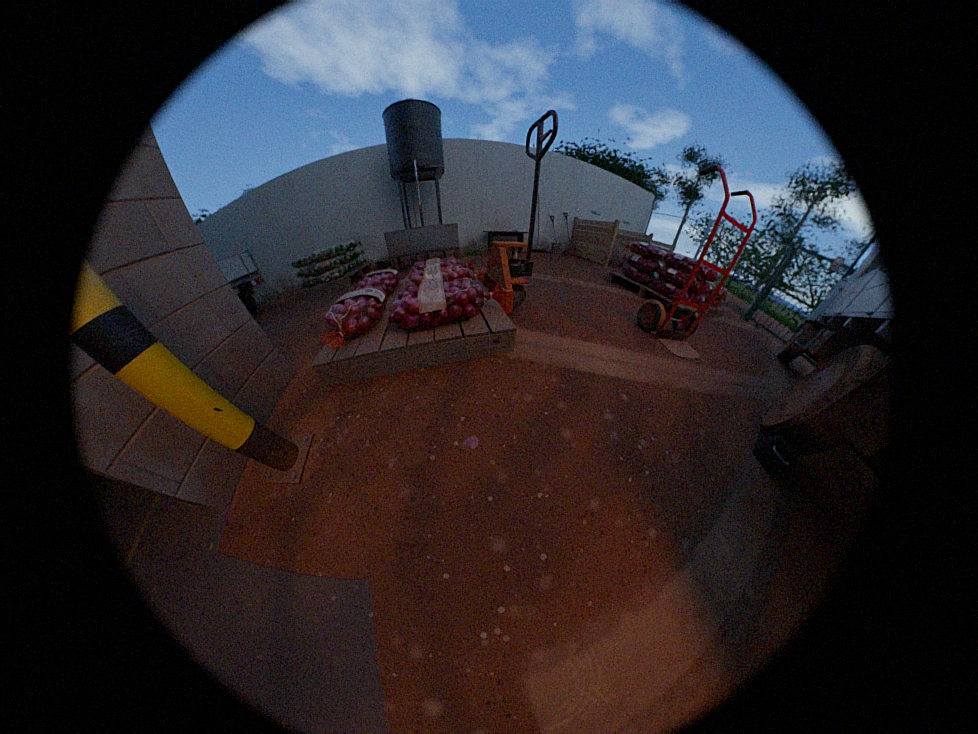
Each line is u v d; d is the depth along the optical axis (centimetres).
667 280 135.7
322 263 175.4
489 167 234.4
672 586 15.9
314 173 154.0
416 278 91.1
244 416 27.1
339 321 61.8
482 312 86.7
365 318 68.5
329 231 237.3
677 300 76.4
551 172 251.5
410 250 194.5
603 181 265.9
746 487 24.6
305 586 17.2
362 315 69.0
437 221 293.7
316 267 176.3
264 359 55.2
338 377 67.9
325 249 166.8
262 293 248.7
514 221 324.6
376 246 293.3
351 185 195.8
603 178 260.5
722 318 159.8
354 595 19.4
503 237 347.7
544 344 89.6
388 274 107.1
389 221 267.2
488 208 295.3
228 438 21.3
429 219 286.8
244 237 158.9
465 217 300.4
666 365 76.7
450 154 204.9
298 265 165.3
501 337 76.7
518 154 220.5
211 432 17.4
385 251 306.7
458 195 265.2
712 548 17.9
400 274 219.1
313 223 213.6
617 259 310.2
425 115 110.1
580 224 324.6
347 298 73.5
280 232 193.3
